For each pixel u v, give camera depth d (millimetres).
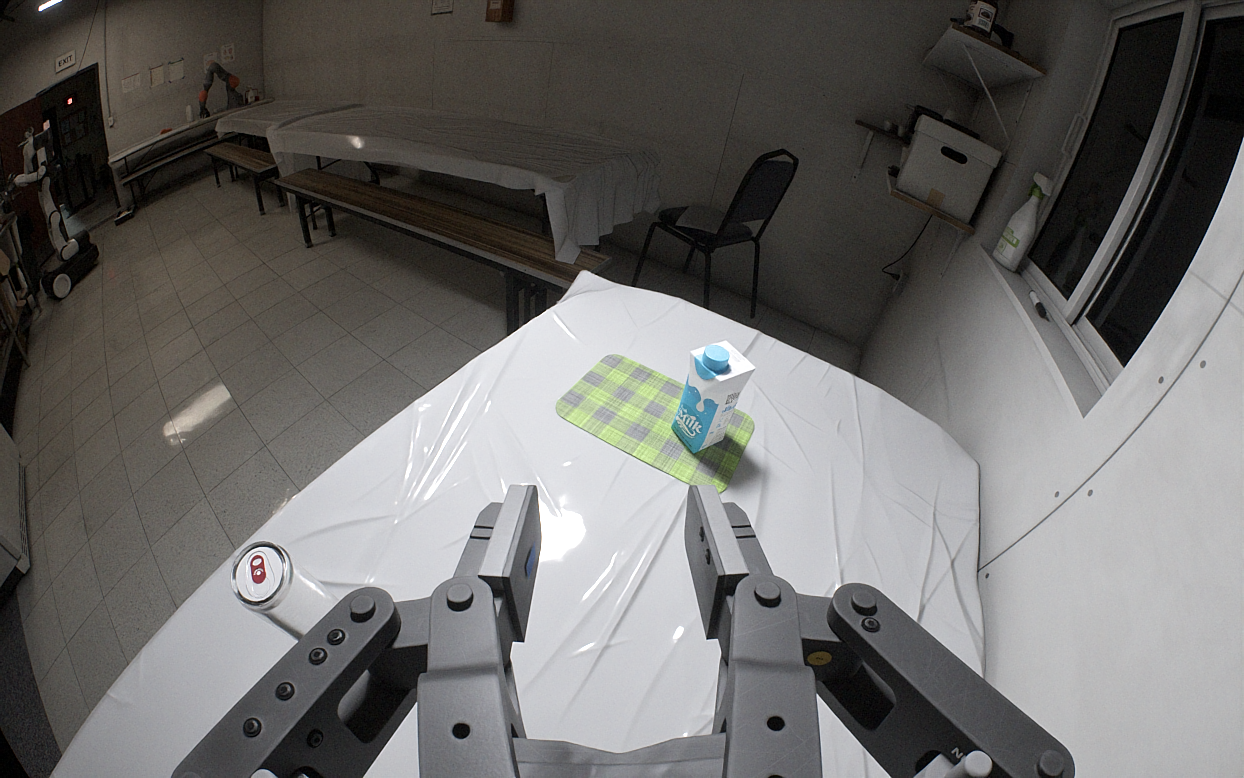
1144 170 413
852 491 554
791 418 648
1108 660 193
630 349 701
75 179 1911
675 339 747
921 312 1393
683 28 1779
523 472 486
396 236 2356
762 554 92
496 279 2152
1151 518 223
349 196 1739
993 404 661
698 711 318
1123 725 133
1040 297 756
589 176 1444
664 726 303
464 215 1703
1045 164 786
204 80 2682
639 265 2216
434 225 1590
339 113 2140
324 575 325
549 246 1590
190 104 2677
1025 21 843
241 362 1335
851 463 596
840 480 567
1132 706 136
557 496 472
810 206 2047
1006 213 915
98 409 842
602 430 558
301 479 1074
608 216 1684
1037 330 585
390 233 2376
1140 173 426
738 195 1652
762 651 61
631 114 2174
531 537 100
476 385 557
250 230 2179
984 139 1175
